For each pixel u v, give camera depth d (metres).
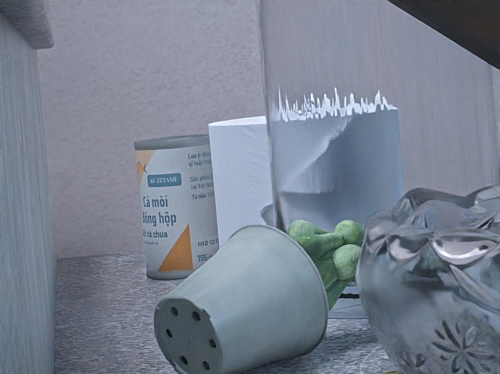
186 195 0.919
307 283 0.619
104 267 1.012
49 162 1.118
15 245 0.405
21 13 0.480
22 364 0.372
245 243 0.628
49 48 1.068
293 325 0.617
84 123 1.120
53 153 1.118
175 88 1.127
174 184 0.918
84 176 1.123
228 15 1.128
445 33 0.312
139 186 0.936
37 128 0.850
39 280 0.595
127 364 0.668
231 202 0.870
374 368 0.613
